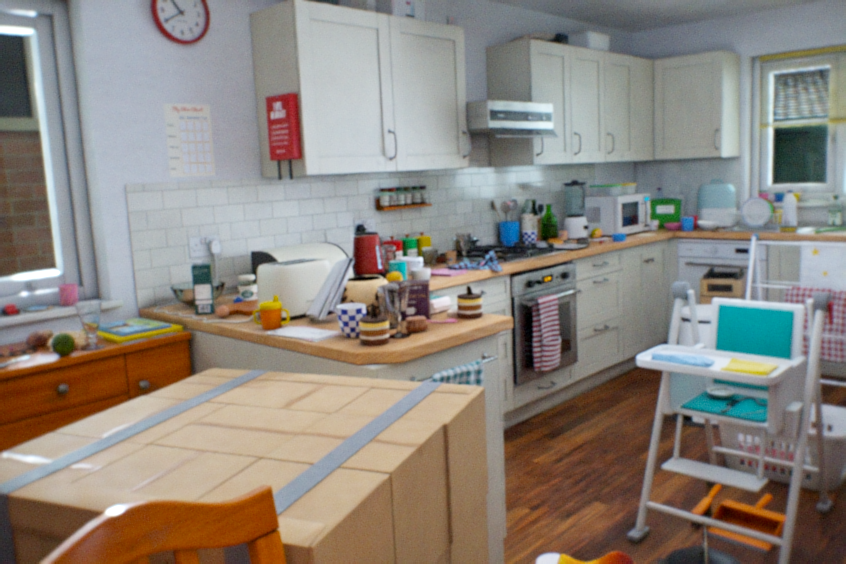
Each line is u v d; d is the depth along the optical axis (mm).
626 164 5842
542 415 4173
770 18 5087
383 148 3458
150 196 2967
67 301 2773
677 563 2352
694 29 5452
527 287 3897
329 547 1050
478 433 1674
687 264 5052
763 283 4783
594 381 4655
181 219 3075
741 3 4844
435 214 4224
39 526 1202
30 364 2274
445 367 2263
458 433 1544
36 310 2690
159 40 2957
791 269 4684
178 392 1785
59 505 1177
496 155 4519
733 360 2514
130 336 2560
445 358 2260
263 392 1751
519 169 4790
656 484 3209
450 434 1498
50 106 2794
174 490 1214
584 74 4702
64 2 2784
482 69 4457
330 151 3227
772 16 5077
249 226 3319
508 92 4395
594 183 5490
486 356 2387
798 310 2700
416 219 4112
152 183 2970
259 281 2598
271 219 3403
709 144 5176
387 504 1232
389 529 1241
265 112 3266
